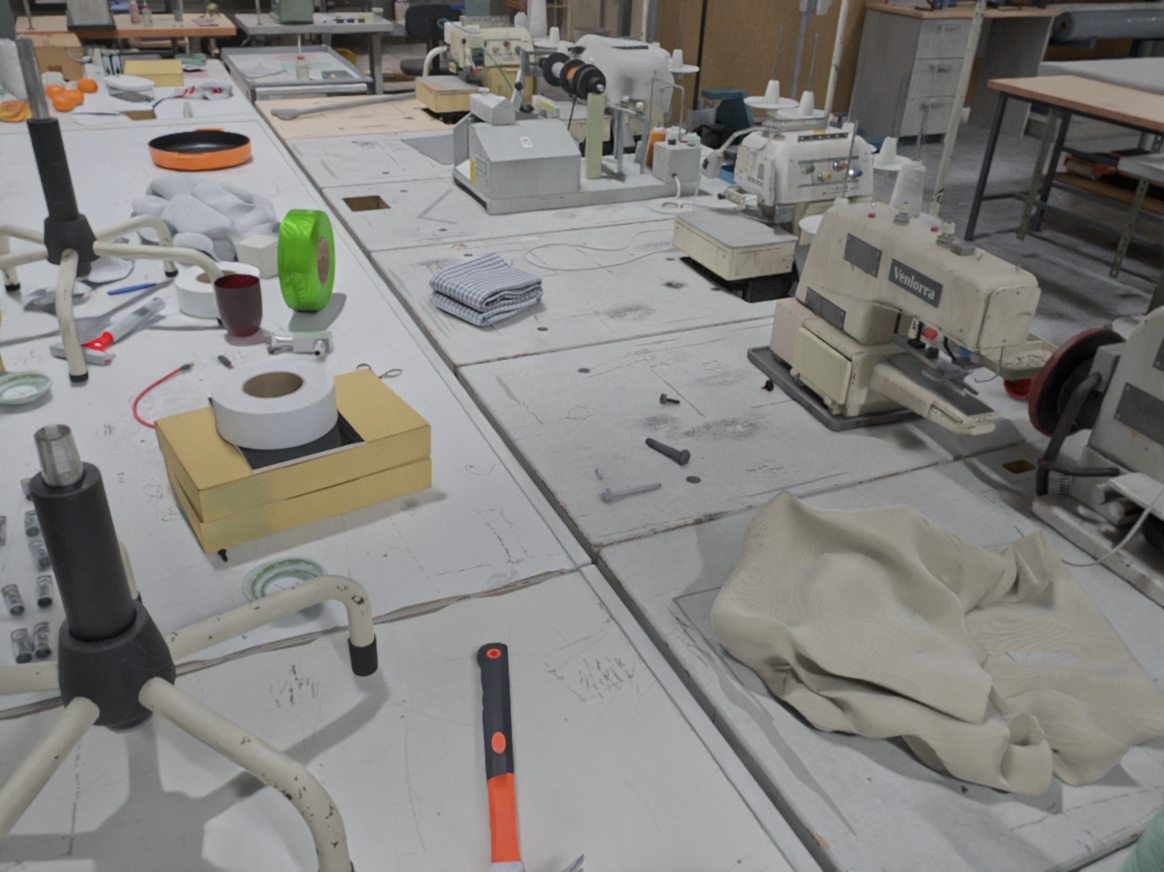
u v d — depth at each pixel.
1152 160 3.256
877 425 1.528
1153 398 1.175
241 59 4.073
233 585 1.153
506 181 2.370
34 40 3.680
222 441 1.253
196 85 3.562
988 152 4.639
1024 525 1.301
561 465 1.391
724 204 2.542
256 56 4.149
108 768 0.915
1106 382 1.238
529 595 1.156
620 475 1.373
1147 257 4.736
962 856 0.851
